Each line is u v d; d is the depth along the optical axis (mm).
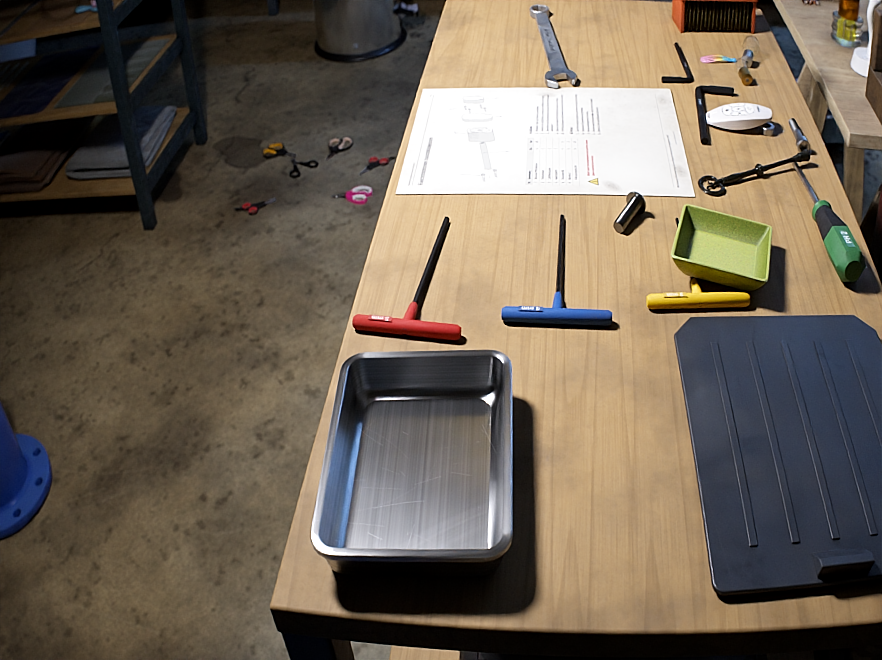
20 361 2122
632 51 1067
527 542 546
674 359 657
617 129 917
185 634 1515
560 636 498
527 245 776
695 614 494
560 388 644
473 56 1078
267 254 2380
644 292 718
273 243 2416
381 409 637
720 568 508
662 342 672
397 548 546
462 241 787
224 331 2152
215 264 2366
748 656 778
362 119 2912
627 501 563
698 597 503
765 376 625
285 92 3127
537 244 776
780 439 578
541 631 499
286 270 2318
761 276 694
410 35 3420
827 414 590
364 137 2818
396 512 567
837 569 485
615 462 588
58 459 1855
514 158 884
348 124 2894
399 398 644
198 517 1722
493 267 756
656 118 931
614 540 541
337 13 3187
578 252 764
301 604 522
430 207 831
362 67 3226
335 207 2524
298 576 537
